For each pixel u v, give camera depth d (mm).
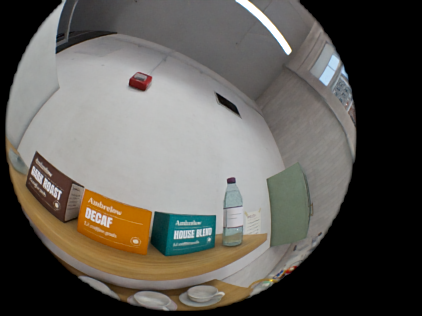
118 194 289
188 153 523
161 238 166
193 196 405
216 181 498
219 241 222
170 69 1031
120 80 601
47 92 231
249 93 2283
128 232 132
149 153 433
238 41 1427
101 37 1009
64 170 215
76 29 880
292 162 1104
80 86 422
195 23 1303
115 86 551
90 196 140
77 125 326
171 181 406
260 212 489
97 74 535
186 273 71
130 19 1181
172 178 415
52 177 98
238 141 814
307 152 860
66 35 430
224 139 731
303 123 1030
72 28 776
